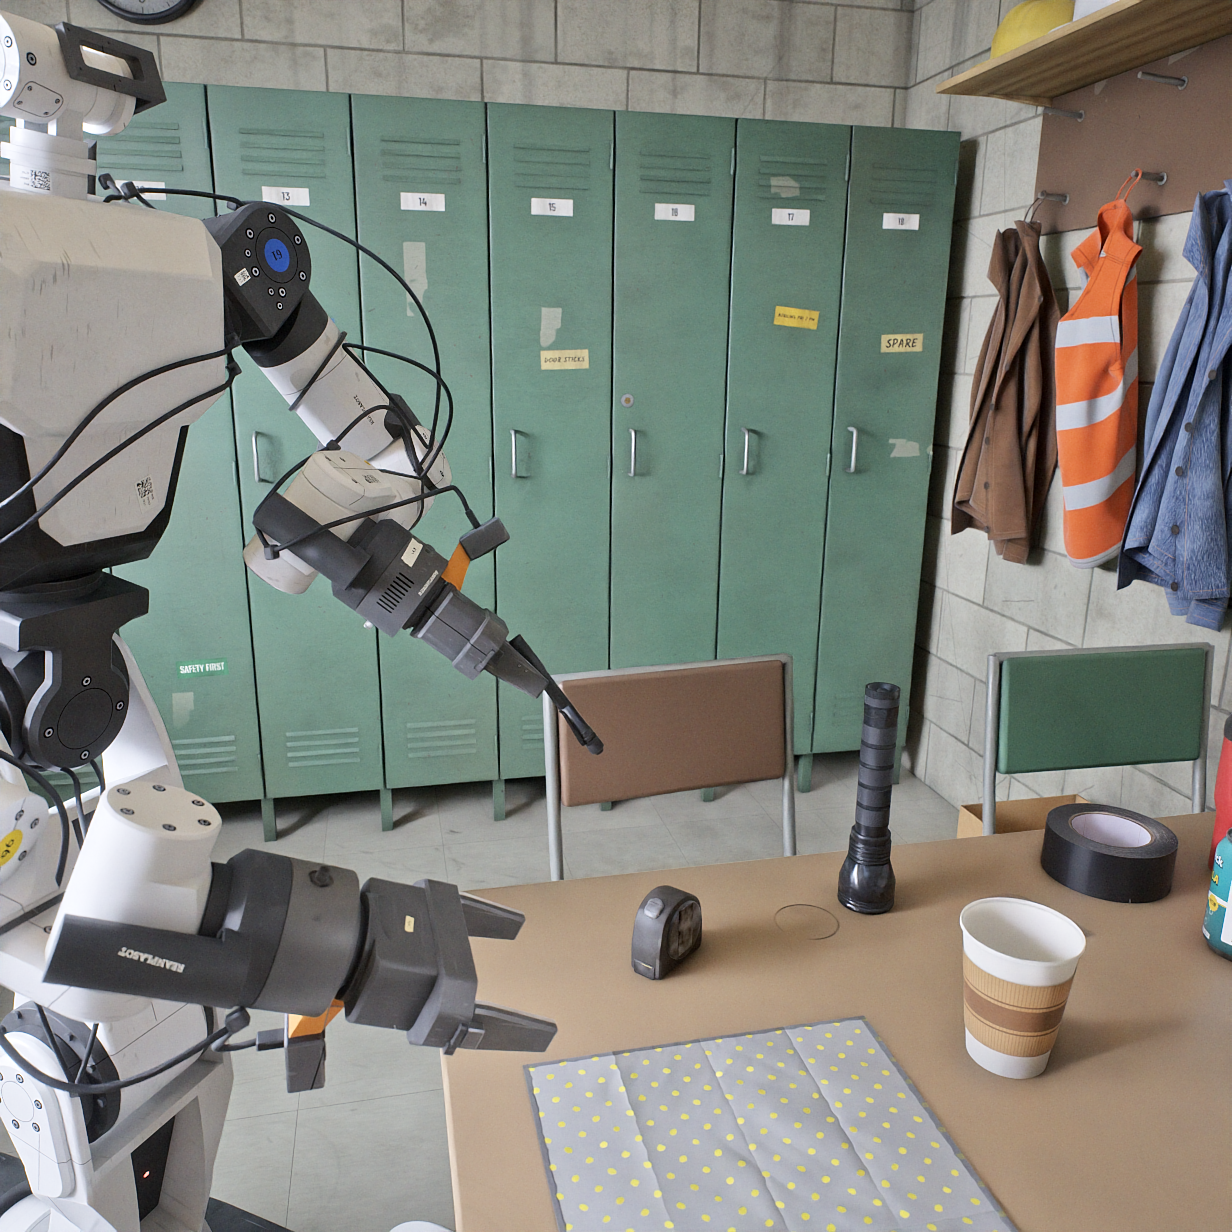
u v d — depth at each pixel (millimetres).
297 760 2614
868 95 2964
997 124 2570
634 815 2849
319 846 2654
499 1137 712
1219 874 923
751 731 1611
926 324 2695
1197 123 1930
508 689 2694
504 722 2715
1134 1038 822
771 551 2762
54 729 861
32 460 742
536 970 903
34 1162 908
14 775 829
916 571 2877
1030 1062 769
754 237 2536
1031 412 2332
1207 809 2008
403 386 2439
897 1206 657
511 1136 713
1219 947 928
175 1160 1058
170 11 2492
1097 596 2290
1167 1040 820
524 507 2579
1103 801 2302
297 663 2551
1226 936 920
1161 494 1871
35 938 567
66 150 742
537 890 1036
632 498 2637
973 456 2439
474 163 2349
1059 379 2094
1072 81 2187
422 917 641
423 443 1101
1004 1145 710
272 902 571
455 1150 701
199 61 2570
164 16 2493
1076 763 1683
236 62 2589
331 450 929
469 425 2497
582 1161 691
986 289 2650
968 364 2746
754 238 2536
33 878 595
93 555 829
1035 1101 752
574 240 2441
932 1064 790
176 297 794
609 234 2456
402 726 2655
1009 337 2326
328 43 2624
